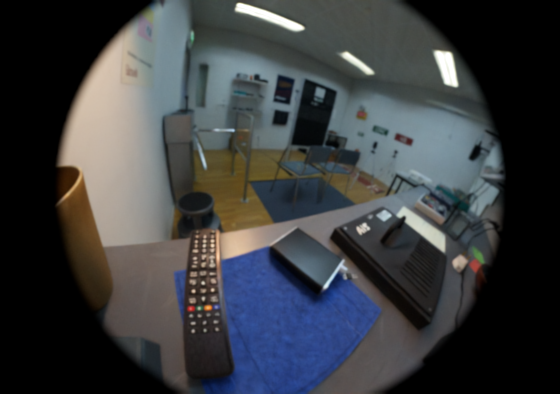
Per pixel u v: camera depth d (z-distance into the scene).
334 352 0.124
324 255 0.231
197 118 2.811
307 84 2.273
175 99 1.523
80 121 0.191
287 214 1.818
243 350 0.118
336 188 2.741
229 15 1.606
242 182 2.282
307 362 0.114
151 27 0.424
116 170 0.409
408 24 0.908
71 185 0.091
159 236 0.875
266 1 1.241
